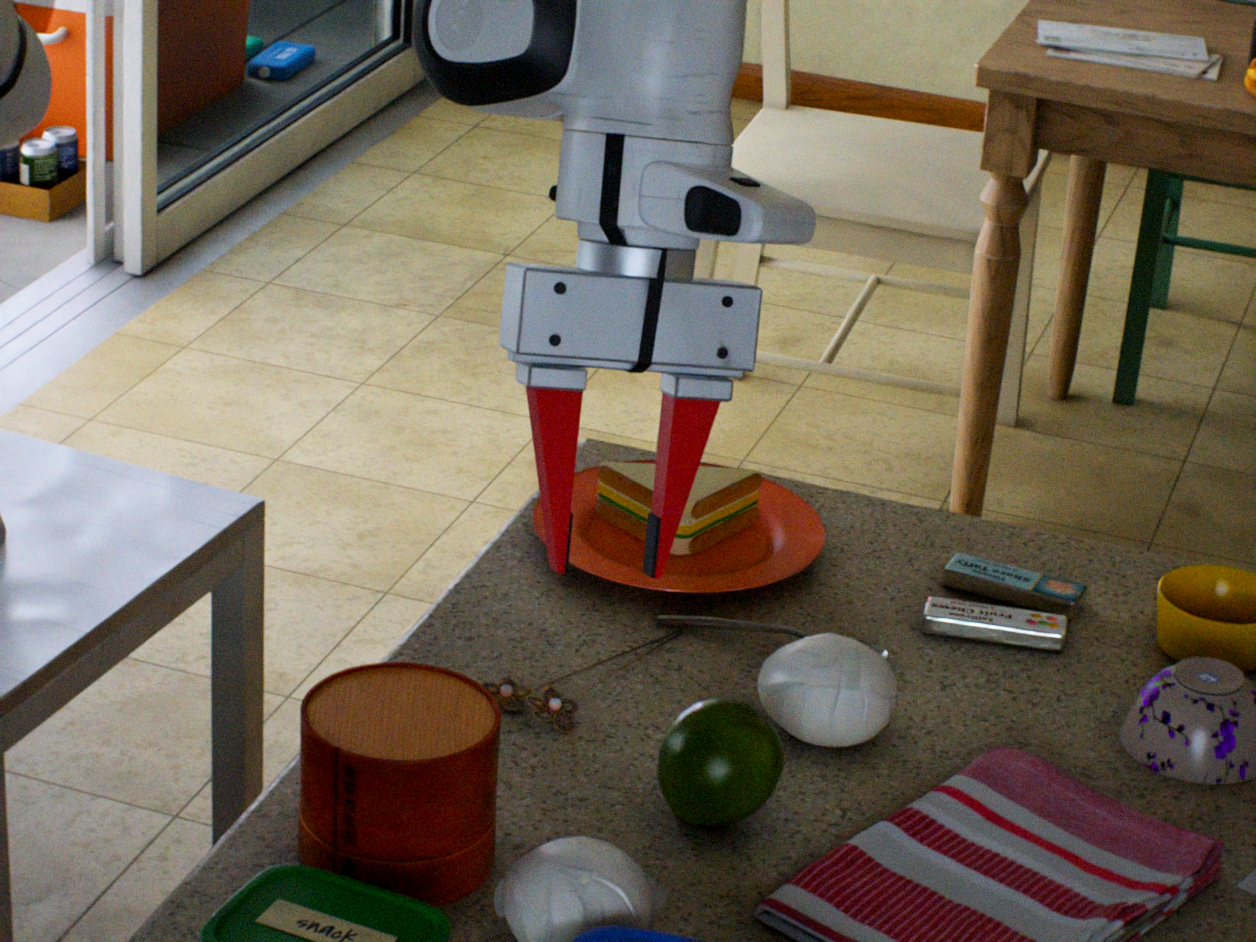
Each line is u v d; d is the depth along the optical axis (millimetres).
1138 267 4447
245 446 4193
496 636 1844
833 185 4031
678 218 1434
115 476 2195
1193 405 4552
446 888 1560
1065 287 4454
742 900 1587
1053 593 1912
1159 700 1744
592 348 1465
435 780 1526
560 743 1728
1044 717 1792
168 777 3359
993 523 2039
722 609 1897
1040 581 1927
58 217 4988
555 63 1454
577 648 1836
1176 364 4702
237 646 2202
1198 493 4254
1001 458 4323
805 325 4749
